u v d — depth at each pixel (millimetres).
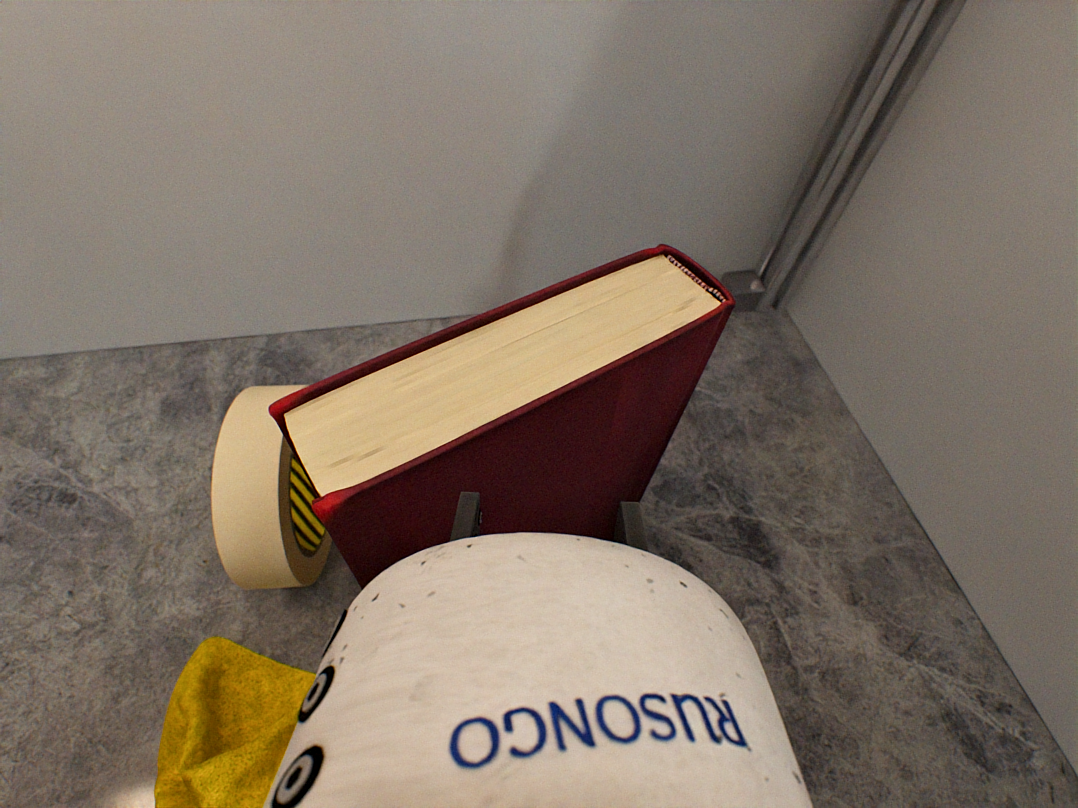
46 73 286
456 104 338
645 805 58
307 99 320
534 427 169
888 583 368
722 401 448
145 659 313
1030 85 292
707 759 65
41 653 311
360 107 329
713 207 441
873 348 417
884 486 411
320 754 67
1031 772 310
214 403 415
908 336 385
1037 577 318
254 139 332
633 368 178
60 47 279
